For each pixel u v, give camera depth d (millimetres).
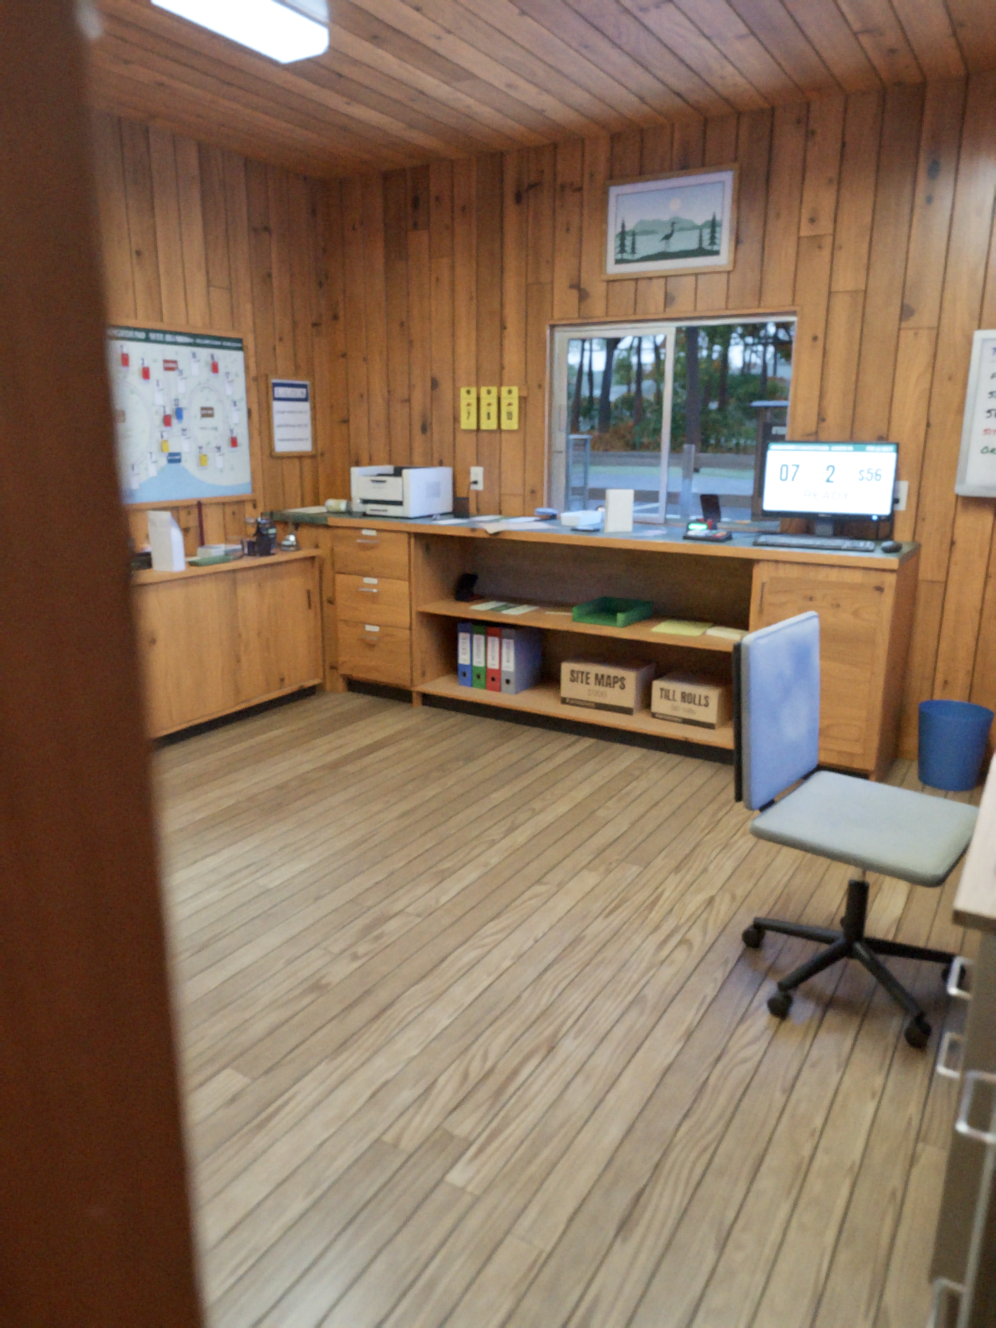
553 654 4747
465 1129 1865
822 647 3502
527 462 4604
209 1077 2009
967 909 1258
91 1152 384
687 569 4279
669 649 4409
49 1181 368
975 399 3537
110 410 345
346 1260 1572
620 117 3838
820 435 3867
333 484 5276
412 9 2849
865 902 2304
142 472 4171
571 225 4231
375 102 3677
